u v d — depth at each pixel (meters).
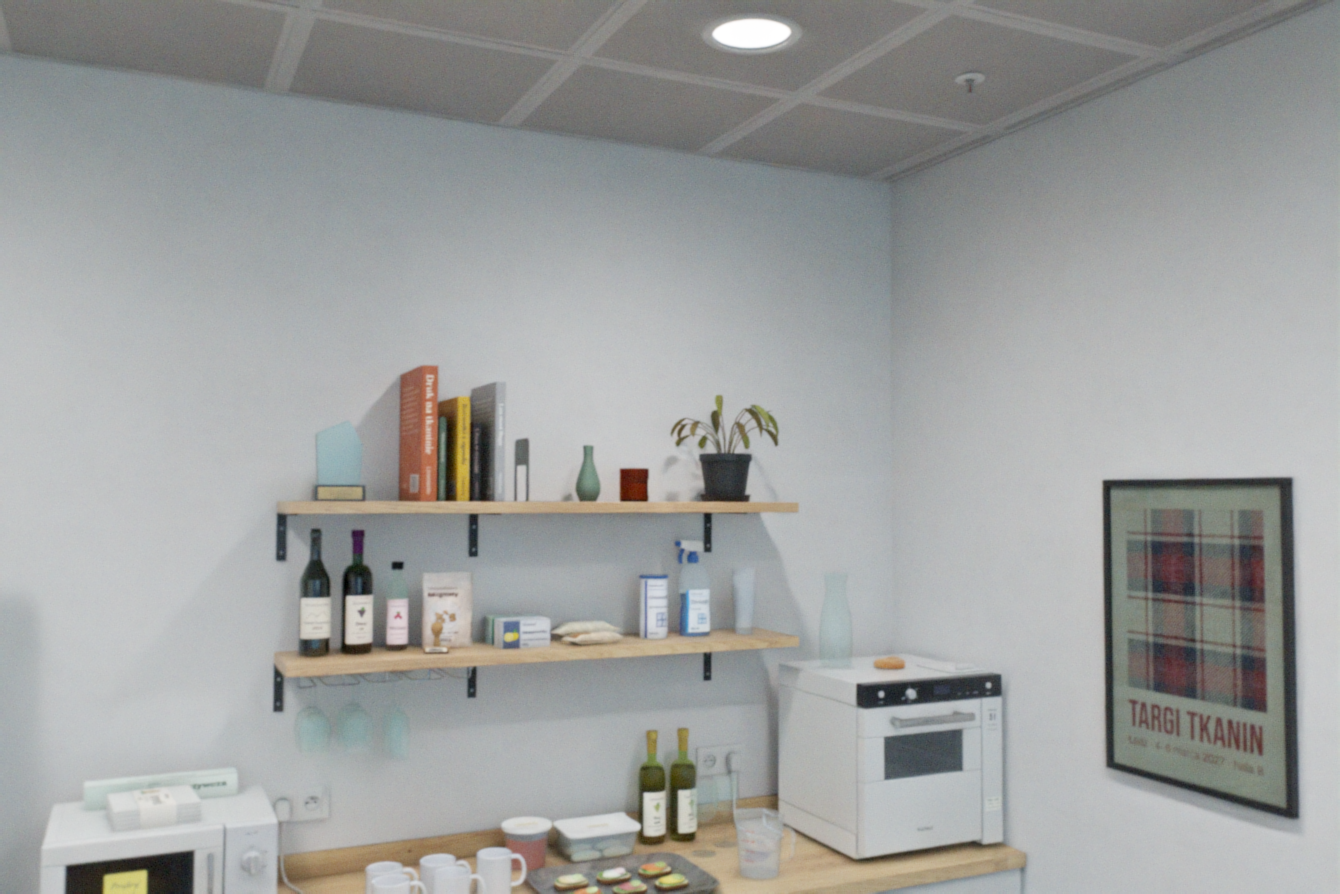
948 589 3.385
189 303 2.791
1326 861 2.302
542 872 2.834
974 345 3.305
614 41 2.556
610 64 2.686
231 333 2.829
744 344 3.443
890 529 3.643
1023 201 3.135
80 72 2.709
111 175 2.729
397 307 3.005
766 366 3.473
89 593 2.675
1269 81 2.458
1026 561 3.093
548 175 3.198
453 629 2.920
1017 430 3.136
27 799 2.605
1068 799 2.936
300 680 2.866
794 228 3.534
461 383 3.070
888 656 3.468
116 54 2.644
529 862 2.900
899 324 3.632
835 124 3.119
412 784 2.974
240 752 2.800
